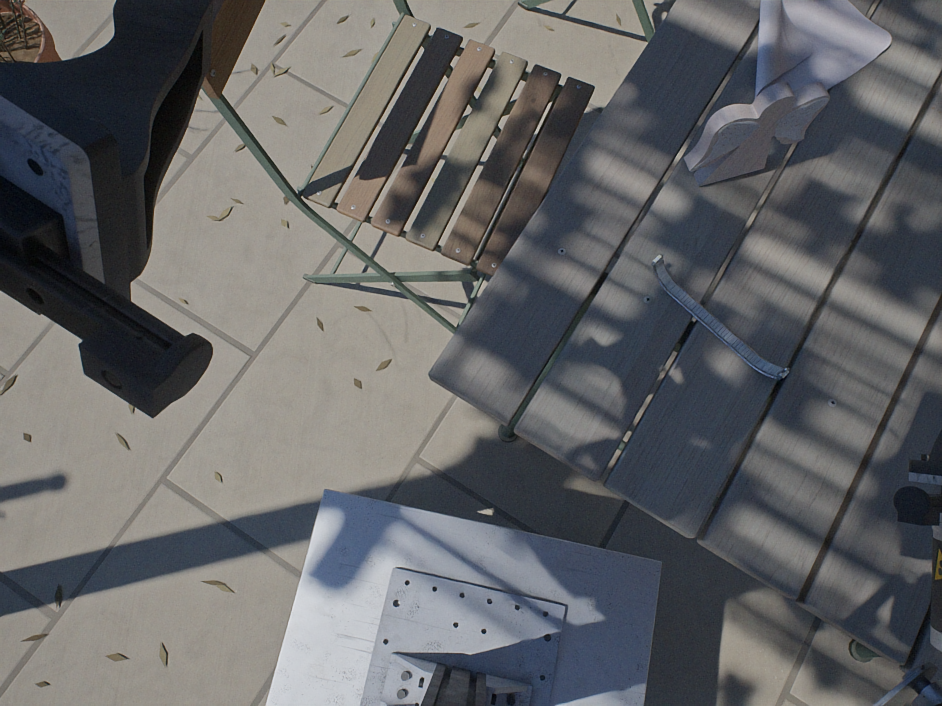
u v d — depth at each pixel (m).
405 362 1.409
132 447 1.362
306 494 1.335
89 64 0.131
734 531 0.598
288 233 1.492
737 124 0.589
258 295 1.452
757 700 1.234
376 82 1.065
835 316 0.653
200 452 1.359
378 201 1.513
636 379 0.636
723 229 0.679
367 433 1.368
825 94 0.589
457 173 1.021
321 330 1.428
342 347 1.418
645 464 0.614
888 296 0.659
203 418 1.378
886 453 0.617
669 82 0.726
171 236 1.490
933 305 0.656
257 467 1.350
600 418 0.626
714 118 0.591
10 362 1.411
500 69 1.072
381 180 1.018
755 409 0.628
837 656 1.255
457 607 0.823
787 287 0.661
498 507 1.330
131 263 0.133
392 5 1.657
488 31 1.637
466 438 1.365
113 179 0.114
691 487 0.609
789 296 0.659
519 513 1.325
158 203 1.512
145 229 0.133
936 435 0.621
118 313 0.112
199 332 1.427
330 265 1.469
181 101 0.162
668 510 0.603
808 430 0.623
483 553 0.850
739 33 0.743
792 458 0.616
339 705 0.803
